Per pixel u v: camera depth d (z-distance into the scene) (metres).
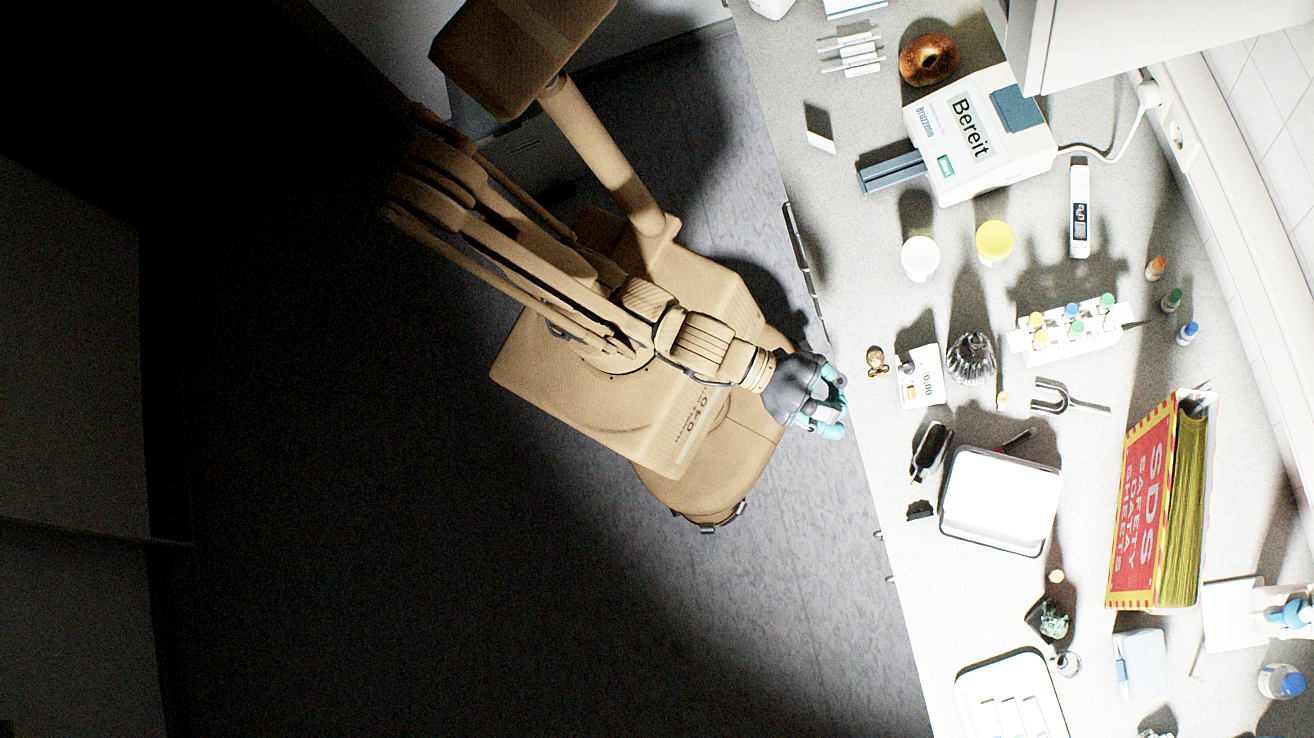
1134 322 1.337
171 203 3.143
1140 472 1.148
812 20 1.617
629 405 1.542
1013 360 1.372
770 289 2.460
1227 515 1.227
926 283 1.439
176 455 2.758
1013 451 1.337
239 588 2.643
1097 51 0.823
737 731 2.178
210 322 2.939
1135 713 1.190
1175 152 1.190
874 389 1.416
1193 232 1.346
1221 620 1.184
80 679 2.257
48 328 2.351
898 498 1.363
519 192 1.301
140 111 3.339
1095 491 1.289
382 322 2.750
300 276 2.882
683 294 1.570
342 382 2.732
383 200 2.872
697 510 2.100
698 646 2.259
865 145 1.527
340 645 2.507
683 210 2.588
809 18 1.619
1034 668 1.243
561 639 2.352
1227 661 1.172
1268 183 1.055
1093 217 1.395
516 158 2.503
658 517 2.374
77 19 3.674
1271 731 1.125
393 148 2.918
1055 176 1.428
